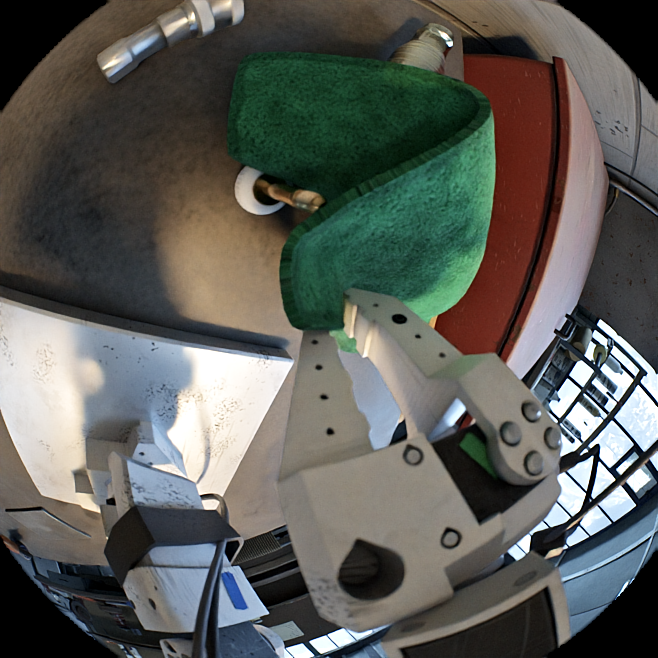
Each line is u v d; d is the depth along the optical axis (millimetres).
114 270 86
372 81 66
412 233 81
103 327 84
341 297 99
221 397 138
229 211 103
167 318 112
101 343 85
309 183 89
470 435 57
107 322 87
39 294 64
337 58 61
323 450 57
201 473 163
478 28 106
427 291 108
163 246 95
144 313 103
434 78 59
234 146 73
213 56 57
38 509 80
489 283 245
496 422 51
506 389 57
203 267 110
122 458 81
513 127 152
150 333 101
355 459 50
